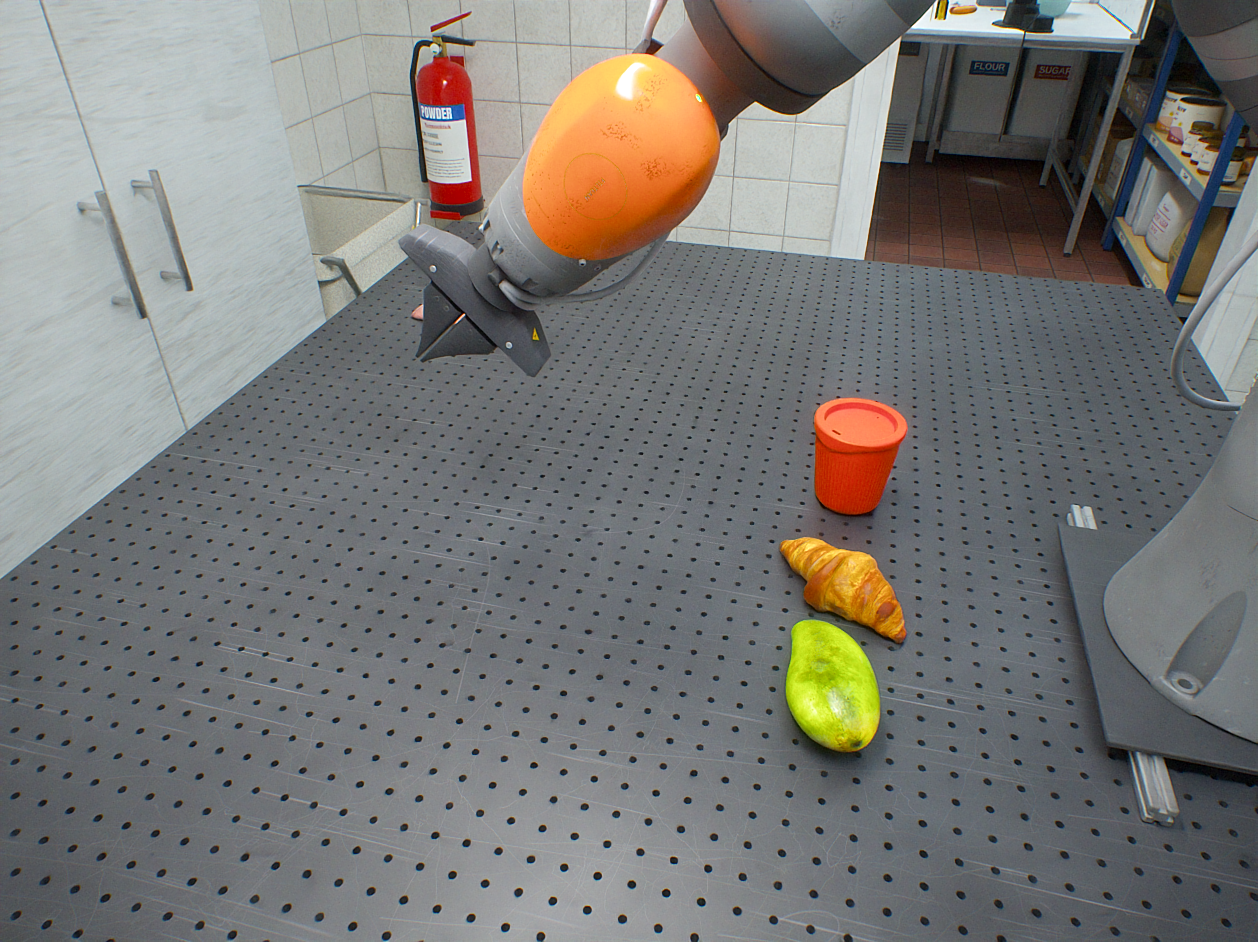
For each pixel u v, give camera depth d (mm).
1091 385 1207
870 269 1546
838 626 821
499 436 1087
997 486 1008
